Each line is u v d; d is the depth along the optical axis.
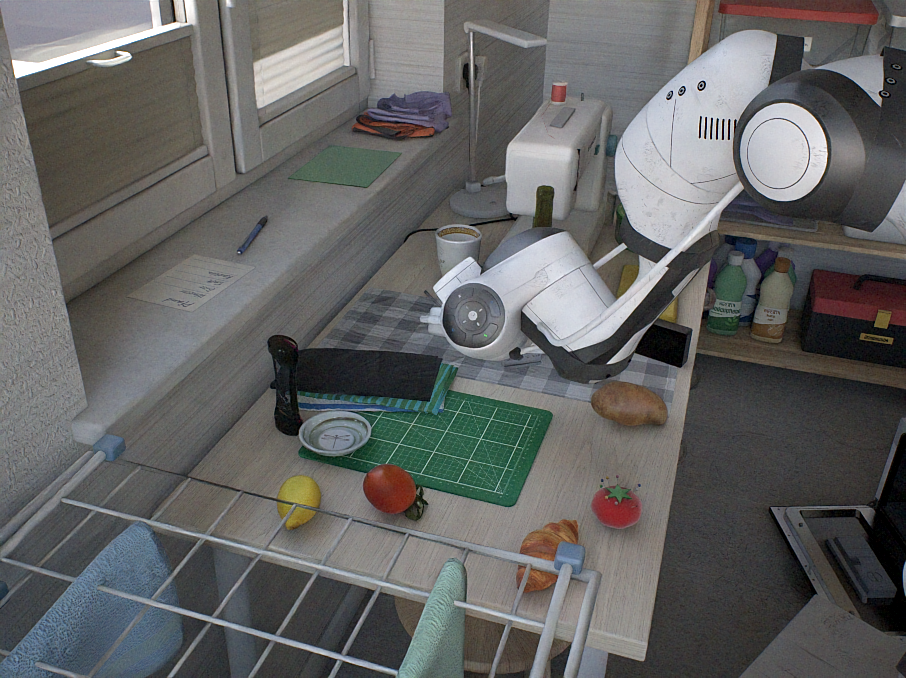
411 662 0.664
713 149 0.721
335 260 1.517
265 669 1.531
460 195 1.973
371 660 1.803
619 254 1.758
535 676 0.664
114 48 1.127
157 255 1.285
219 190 1.452
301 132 1.648
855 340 2.660
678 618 1.917
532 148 1.464
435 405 1.262
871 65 0.620
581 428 1.240
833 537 2.005
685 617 1.920
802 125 0.588
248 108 1.453
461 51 1.996
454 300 0.934
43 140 1.045
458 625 0.759
